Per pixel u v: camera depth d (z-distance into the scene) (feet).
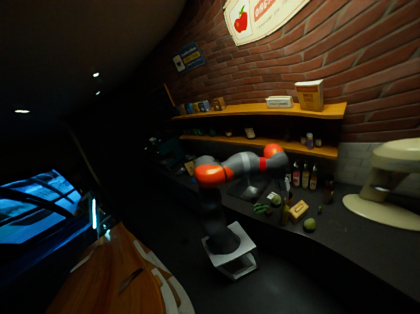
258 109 3.998
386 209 2.667
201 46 4.550
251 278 4.422
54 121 8.658
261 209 4.302
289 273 4.095
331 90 2.571
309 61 2.563
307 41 2.438
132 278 3.175
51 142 11.646
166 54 6.044
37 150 11.315
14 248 12.173
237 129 6.039
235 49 3.789
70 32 3.385
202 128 6.862
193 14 3.722
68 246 10.030
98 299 3.213
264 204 4.381
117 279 3.366
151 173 11.858
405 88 2.219
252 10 2.739
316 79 2.660
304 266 3.678
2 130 8.496
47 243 11.755
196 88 6.273
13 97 5.420
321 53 2.405
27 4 2.988
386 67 2.194
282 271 4.209
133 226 8.403
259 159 2.586
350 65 2.298
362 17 2.130
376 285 2.370
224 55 4.269
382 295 2.433
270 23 2.642
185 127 7.752
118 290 3.135
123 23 3.493
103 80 6.656
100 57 4.367
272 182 5.086
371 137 2.606
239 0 2.819
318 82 2.321
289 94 3.568
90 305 3.213
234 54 3.971
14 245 12.129
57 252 9.999
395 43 2.109
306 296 3.697
